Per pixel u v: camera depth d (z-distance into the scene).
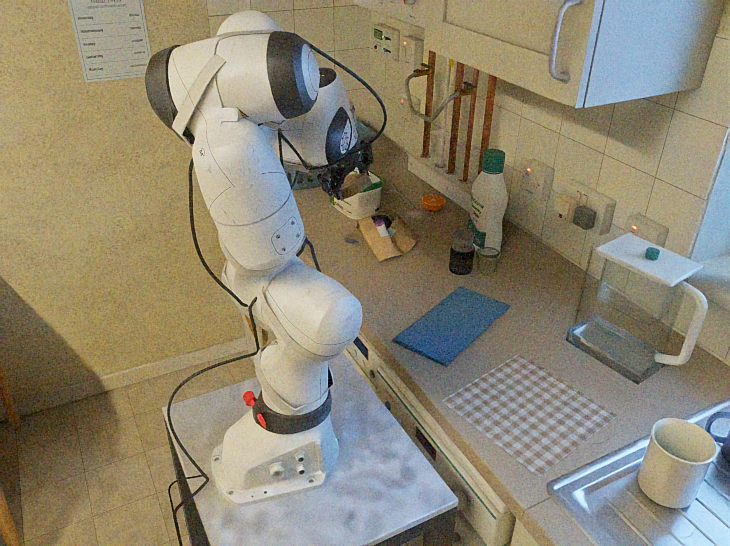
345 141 1.190
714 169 1.246
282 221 0.821
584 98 1.107
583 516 0.996
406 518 1.028
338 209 1.894
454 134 1.911
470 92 1.772
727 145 1.220
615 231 1.509
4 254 2.111
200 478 1.089
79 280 2.275
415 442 1.330
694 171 1.286
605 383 1.263
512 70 1.225
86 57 1.943
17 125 1.948
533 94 1.649
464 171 1.908
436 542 1.092
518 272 1.613
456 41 1.361
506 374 1.280
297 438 1.045
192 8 2.021
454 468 1.195
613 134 1.448
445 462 1.226
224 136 0.749
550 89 1.146
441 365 1.302
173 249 2.388
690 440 1.032
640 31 1.088
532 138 1.692
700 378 1.280
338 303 0.883
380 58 2.315
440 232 1.788
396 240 1.713
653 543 0.965
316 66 0.787
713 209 1.303
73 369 2.432
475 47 1.309
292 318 0.892
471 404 1.206
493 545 1.139
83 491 2.121
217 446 1.139
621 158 1.443
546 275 1.603
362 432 1.185
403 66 2.187
